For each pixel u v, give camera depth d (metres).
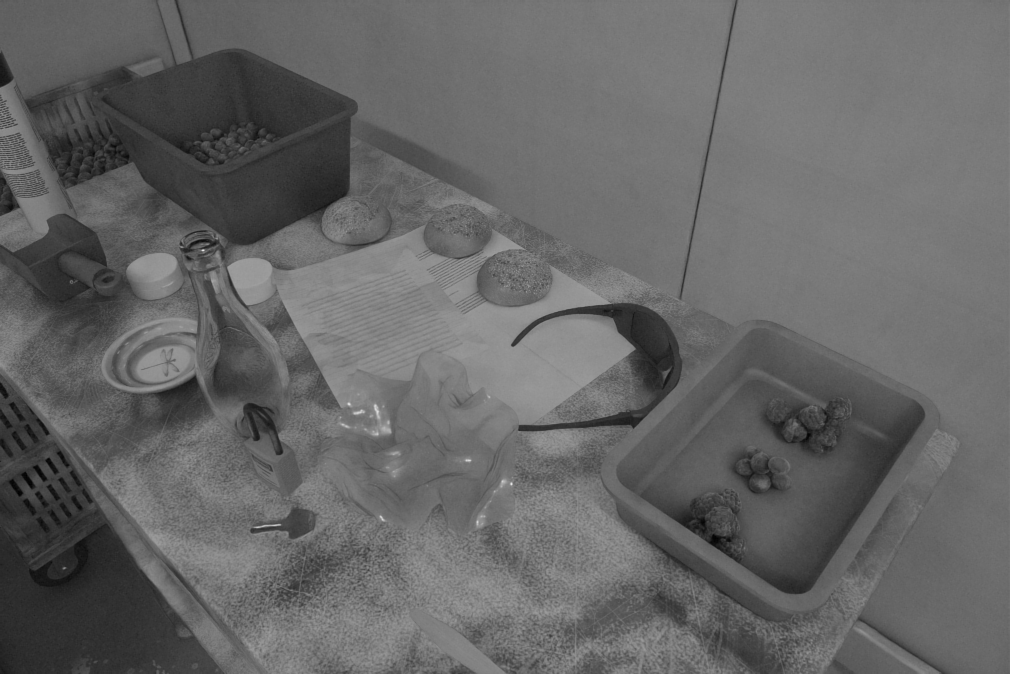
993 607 0.918
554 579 0.542
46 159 0.828
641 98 0.888
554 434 0.640
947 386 0.810
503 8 0.961
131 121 0.826
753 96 0.791
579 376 0.690
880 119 0.716
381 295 0.776
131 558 1.212
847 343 0.867
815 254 0.837
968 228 0.712
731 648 0.504
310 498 0.595
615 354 0.710
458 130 1.142
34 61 1.416
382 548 0.562
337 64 1.267
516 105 1.032
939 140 0.690
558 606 0.527
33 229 0.864
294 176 0.833
